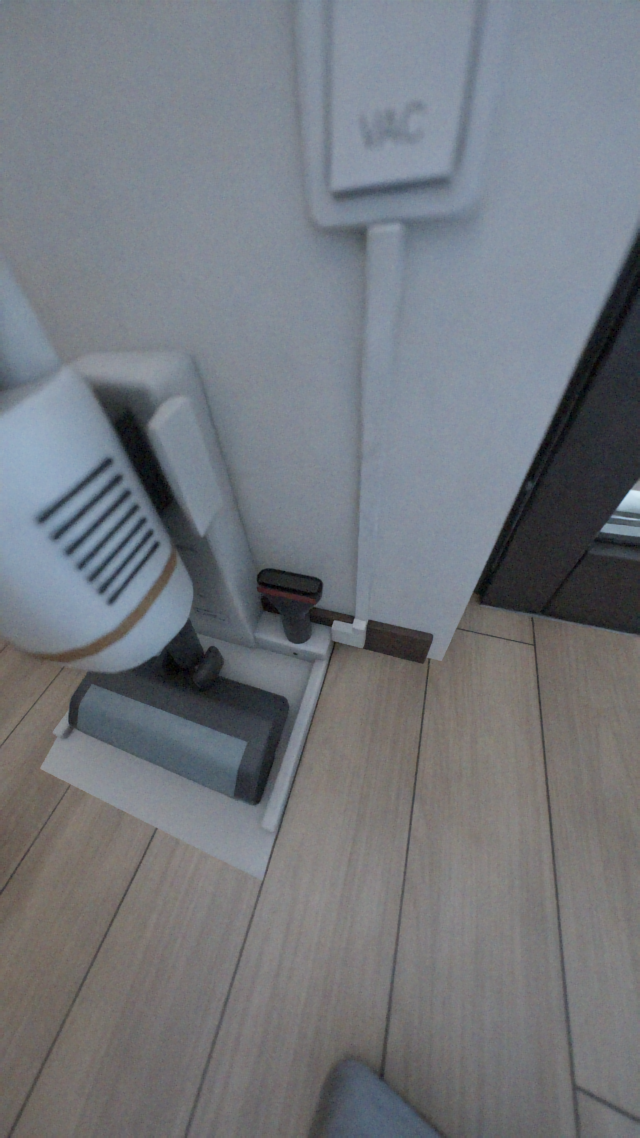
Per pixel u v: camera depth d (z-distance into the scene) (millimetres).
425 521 298
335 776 380
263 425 283
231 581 375
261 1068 262
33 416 157
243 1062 265
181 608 294
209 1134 246
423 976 282
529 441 225
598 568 383
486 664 441
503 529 414
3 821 390
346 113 146
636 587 384
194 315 238
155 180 192
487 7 120
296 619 399
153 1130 250
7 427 149
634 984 267
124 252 224
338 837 346
